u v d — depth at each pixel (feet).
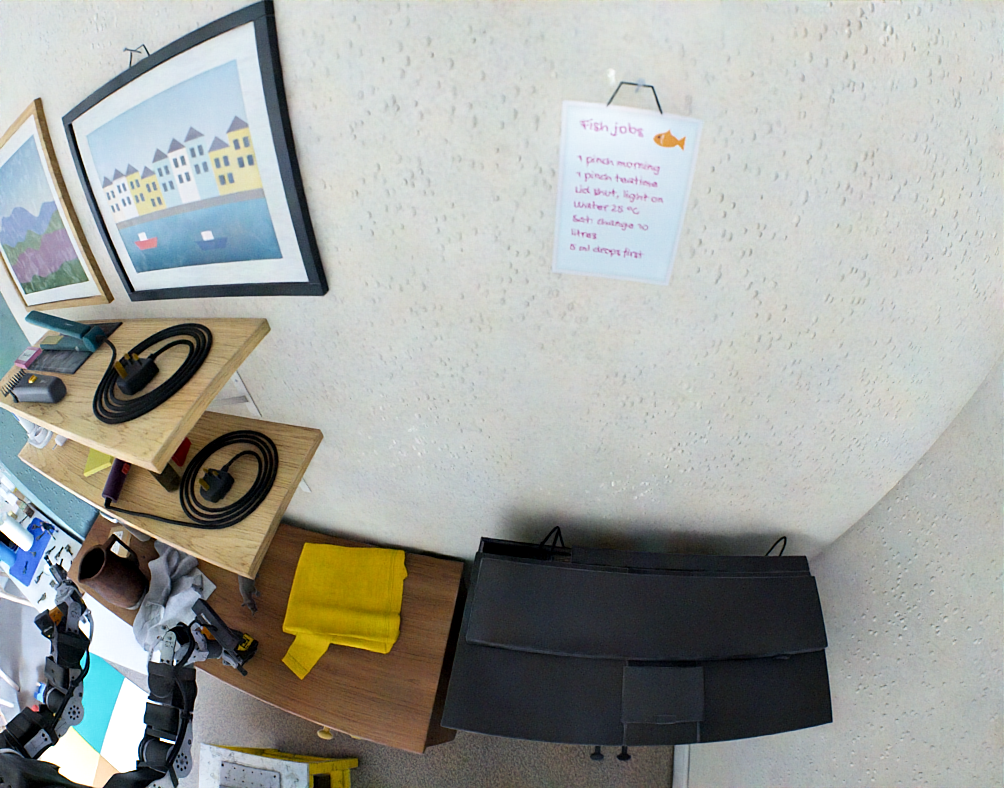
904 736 0.959
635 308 1.258
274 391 1.852
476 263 1.233
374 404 1.798
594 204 1.025
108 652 2.789
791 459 1.644
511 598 1.774
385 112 0.914
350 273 1.316
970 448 1.117
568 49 0.748
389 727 1.980
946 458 1.279
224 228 1.191
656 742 1.323
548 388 1.570
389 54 0.792
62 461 1.737
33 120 0.720
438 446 1.948
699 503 1.990
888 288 0.970
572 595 1.780
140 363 1.190
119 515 1.533
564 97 0.841
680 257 1.103
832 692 1.679
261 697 2.003
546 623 1.685
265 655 2.221
